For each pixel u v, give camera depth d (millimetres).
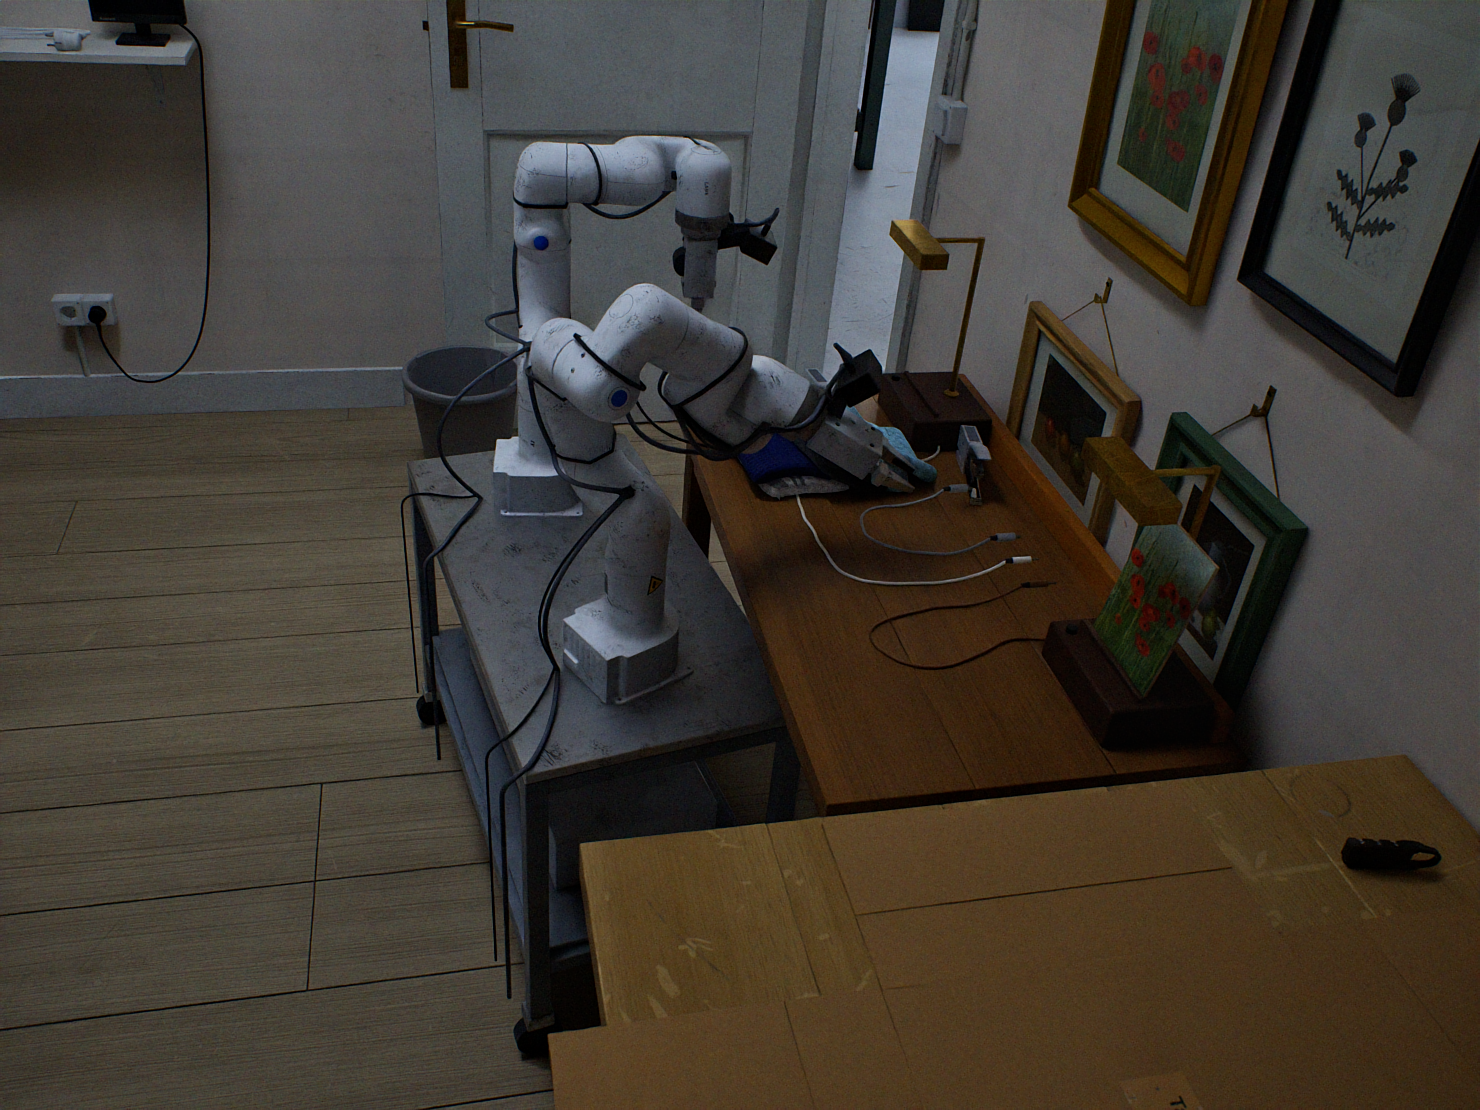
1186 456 1512
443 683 2192
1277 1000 949
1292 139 1280
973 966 954
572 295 3178
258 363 3277
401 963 1950
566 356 1414
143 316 3143
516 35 2788
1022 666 1527
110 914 1983
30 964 1897
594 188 1710
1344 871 1070
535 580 1837
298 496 3013
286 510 2959
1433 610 1166
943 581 1656
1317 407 1305
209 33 2812
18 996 1851
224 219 3050
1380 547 1228
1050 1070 884
